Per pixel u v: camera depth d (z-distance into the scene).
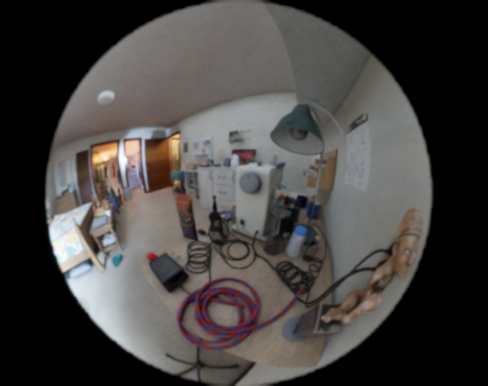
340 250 0.241
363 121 0.131
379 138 0.085
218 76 1.020
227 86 1.327
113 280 0.368
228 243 0.399
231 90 1.468
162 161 3.497
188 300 0.163
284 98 1.386
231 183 1.758
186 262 0.291
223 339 0.078
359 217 0.185
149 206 2.244
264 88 1.345
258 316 0.140
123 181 2.354
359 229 0.171
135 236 1.172
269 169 0.323
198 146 2.652
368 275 0.067
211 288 0.208
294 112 0.175
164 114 2.018
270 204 0.387
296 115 0.164
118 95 0.506
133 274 0.599
